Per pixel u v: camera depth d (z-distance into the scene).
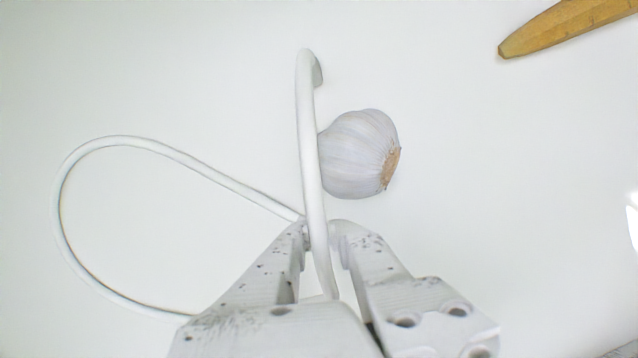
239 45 0.230
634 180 0.227
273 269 0.111
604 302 0.237
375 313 0.072
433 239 0.238
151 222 0.246
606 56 0.219
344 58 0.228
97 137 0.241
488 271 0.239
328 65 0.229
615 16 0.197
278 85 0.232
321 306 0.076
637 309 0.237
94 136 0.242
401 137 0.232
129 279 0.252
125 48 0.234
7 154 0.247
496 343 0.061
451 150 0.231
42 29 0.235
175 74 0.234
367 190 0.197
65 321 0.259
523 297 0.240
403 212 0.237
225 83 0.233
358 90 0.230
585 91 0.223
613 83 0.221
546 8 0.218
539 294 0.239
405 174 0.234
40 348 0.264
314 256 0.142
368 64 0.228
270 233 0.243
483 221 0.235
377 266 0.107
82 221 0.249
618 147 0.225
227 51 0.231
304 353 0.063
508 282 0.239
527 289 0.239
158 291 0.252
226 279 0.248
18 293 0.259
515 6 0.219
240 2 0.227
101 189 0.245
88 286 0.248
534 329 0.242
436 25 0.223
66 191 0.247
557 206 0.232
